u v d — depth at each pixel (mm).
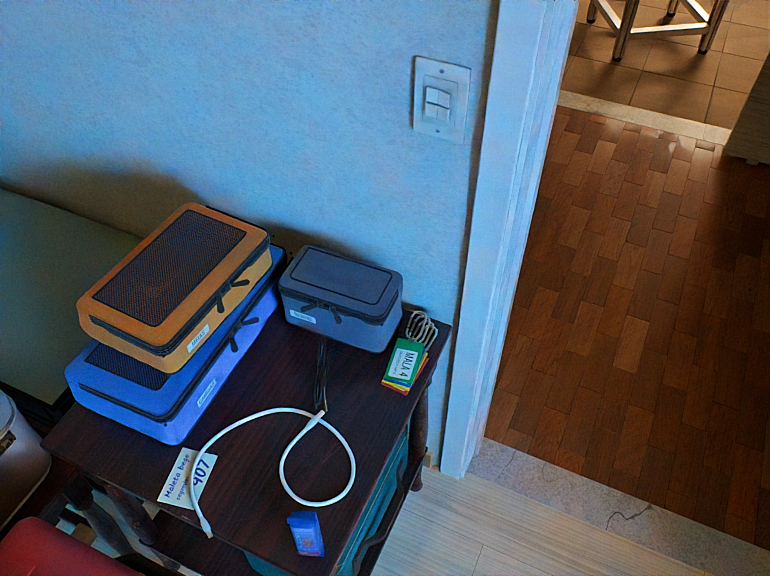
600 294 2120
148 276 1048
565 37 866
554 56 884
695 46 3086
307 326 1199
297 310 1174
